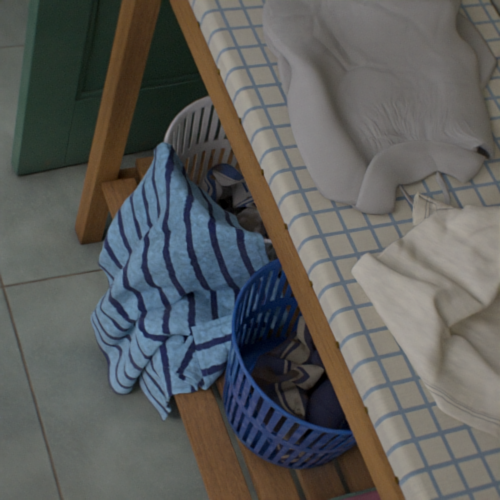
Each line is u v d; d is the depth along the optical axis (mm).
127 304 1805
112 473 1841
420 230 1202
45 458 1827
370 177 1215
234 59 1286
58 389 1899
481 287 1151
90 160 1912
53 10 1778
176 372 1728
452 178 1269
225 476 1671
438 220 1213
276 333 1800
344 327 1121
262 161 1233
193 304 1791
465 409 1095
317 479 1707
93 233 2051
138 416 1909
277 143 1231
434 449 1065
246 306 1658
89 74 1968
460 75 1333
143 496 1833
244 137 1273
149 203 1739
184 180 1689
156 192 1710
